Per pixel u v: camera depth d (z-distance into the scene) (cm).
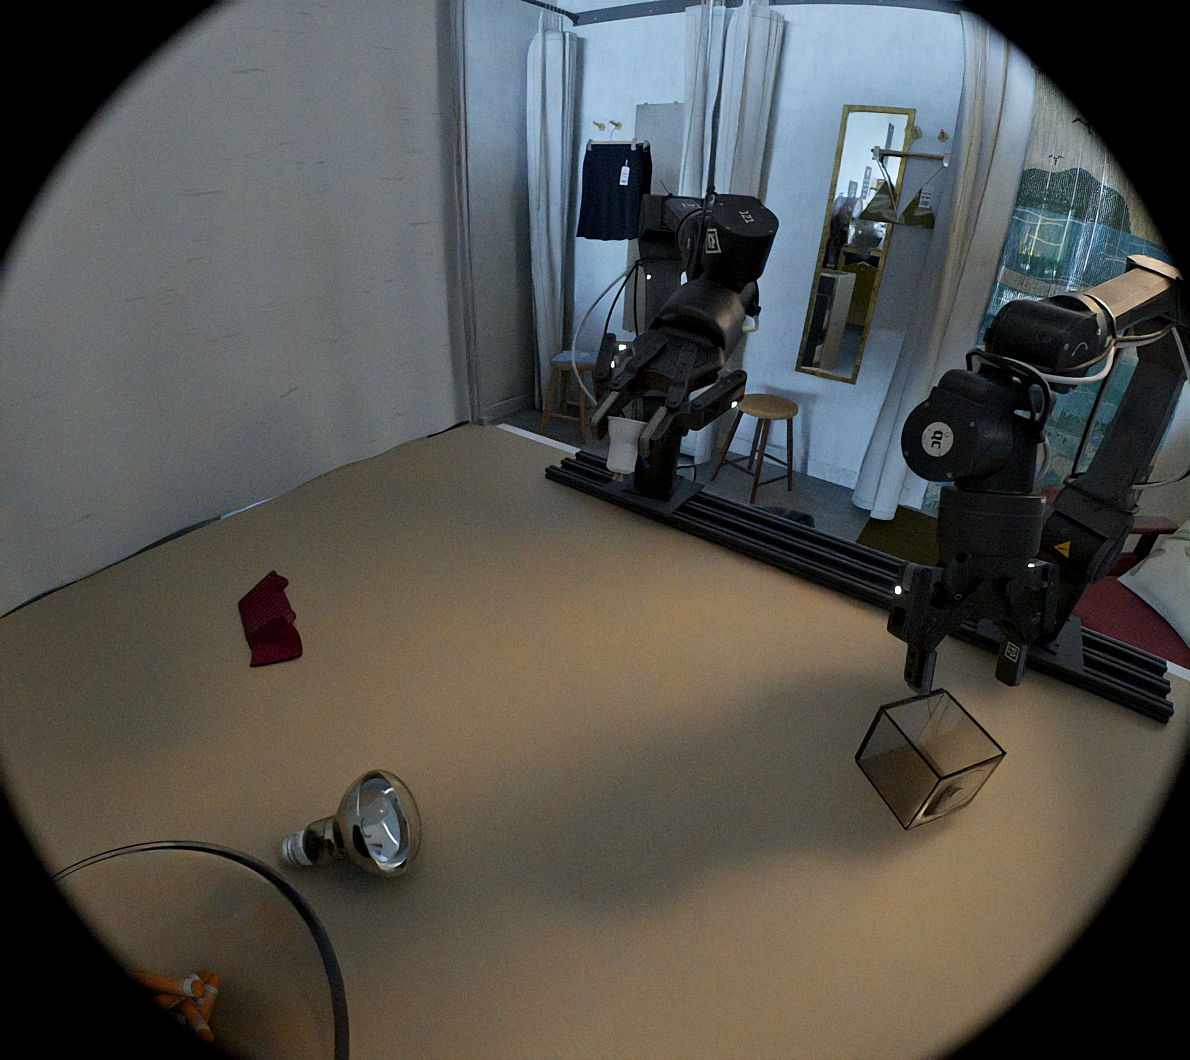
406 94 82.5
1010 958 34.3
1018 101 179.5
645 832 44.5
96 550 69.3
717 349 46.4
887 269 239.0
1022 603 40.3
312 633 62.7
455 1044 31.0
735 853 43.0
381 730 52.0
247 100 64.8
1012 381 37.2
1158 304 37.6
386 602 68.0
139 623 62.1
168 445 74.3
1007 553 37.4
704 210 49.4
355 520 83.9
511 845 43.1
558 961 35.9
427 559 76.0
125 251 61.2
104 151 54.1
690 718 54.7
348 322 90.1
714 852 43.1
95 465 66.3
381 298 94.0
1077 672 56.8
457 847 42.7
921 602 39.9
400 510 86.9
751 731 53.6
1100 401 54.7
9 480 57.9
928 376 216.7
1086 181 176.1
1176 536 140.4
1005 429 35.2
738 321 47.7
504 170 292.5
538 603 68.9
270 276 77.1
